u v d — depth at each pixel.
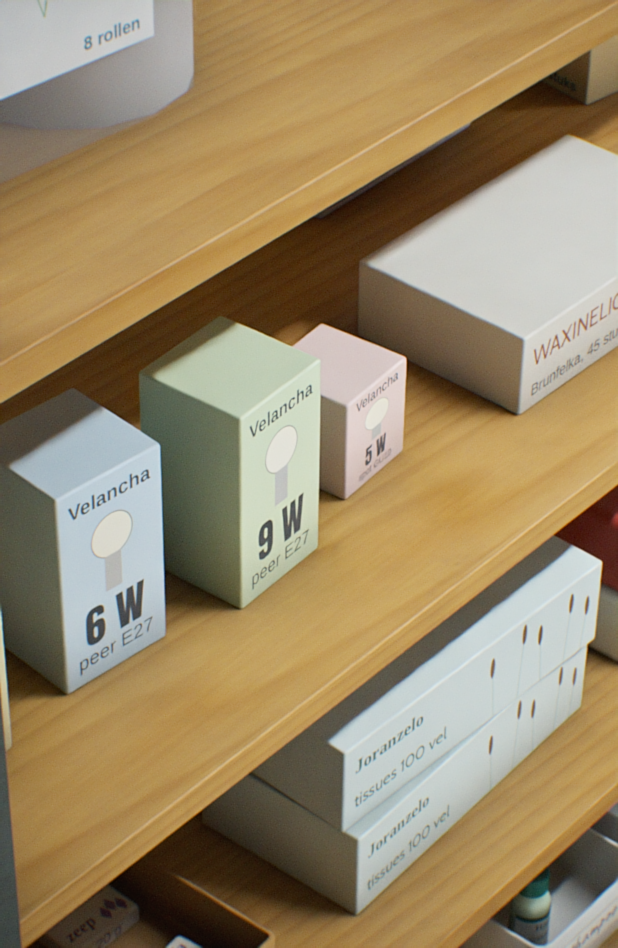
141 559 1.187
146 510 1.173
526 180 1.473
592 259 1.406
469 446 1.352
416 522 1.300
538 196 1.459
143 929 1.420
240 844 1.476
